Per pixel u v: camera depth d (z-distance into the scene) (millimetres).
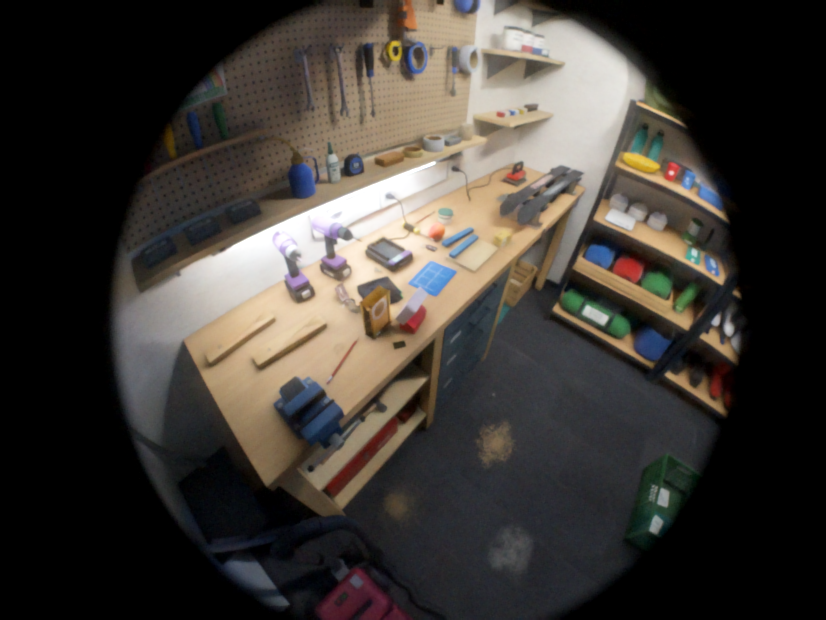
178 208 666
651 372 1813
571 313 2130
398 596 1075
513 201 1379
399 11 810
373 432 1051
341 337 894
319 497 907
